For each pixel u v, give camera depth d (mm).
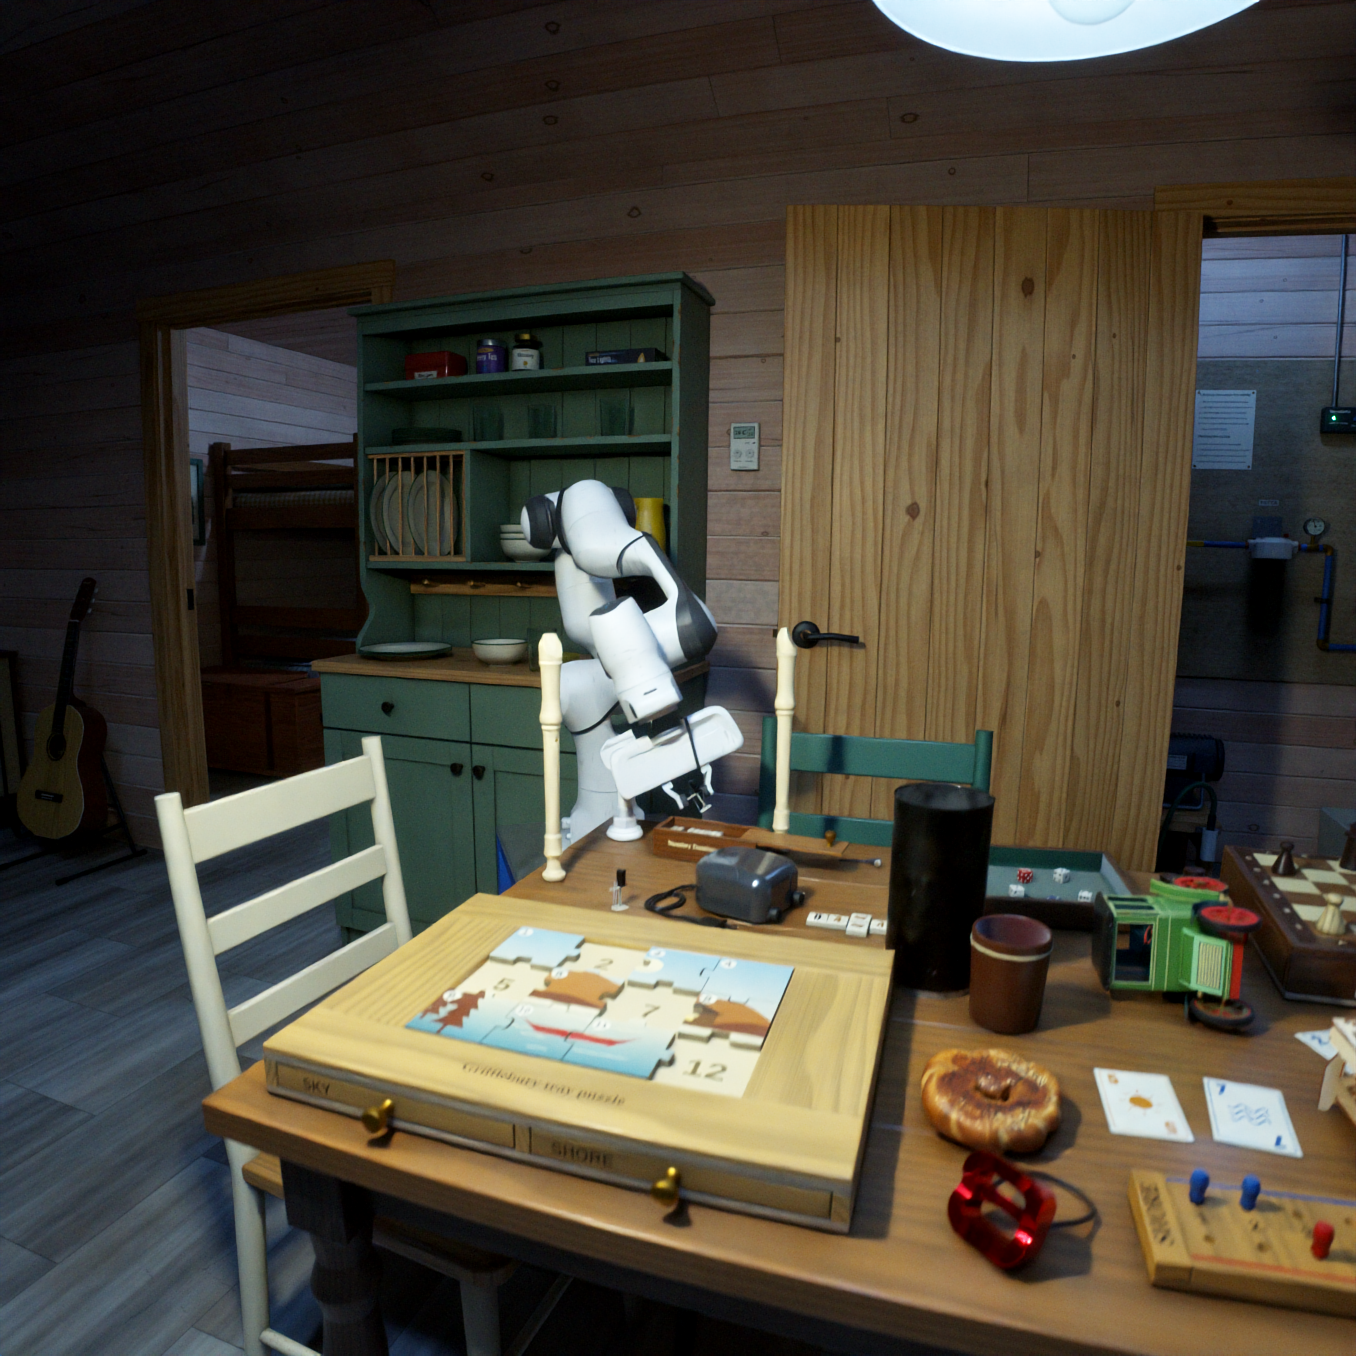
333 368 5635
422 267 2581
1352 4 1613
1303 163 1845
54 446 3198
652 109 2152
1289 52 1725
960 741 2090
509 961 843
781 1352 1228
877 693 2092
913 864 860
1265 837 3235
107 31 2124
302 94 2244
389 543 2490
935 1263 525
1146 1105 678
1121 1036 787
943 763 1414
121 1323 1222
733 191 2263
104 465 3110
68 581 3253
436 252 2560
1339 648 2975
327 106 2271
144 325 2943
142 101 2322
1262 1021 804
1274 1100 677
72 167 2585
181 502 3102
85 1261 1332
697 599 1386
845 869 1230
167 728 3153
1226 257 3013
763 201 2242
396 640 2657
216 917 1009
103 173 2594
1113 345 1925
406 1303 1298
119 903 2768
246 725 4254
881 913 1078
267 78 2208
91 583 3101
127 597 3155
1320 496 3008
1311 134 1835
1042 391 1960
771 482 2341
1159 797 2063
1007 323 1941
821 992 786
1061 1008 841
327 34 2068
